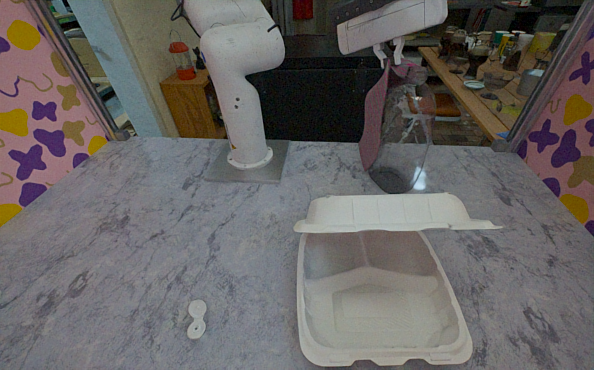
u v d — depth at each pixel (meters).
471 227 0.258
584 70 0.534
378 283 0.437
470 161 0.694
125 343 0.382
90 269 0.477
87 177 0.687
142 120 1.343
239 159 0.671
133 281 0.456
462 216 0.285
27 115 0.603
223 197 0.614
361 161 0.707
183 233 0.535
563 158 0.573
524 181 0.627
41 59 0.627
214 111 1.688
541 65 1.247
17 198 0.591
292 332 0.387
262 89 1.541
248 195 0.617
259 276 0.457
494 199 0.584
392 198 0.290
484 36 1.728
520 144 0.698
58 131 0.673
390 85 0.555
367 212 0.285
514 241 0.498
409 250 0.476
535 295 0.418
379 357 0.322
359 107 1.614
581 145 0.533
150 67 1.253
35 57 0.614
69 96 0.697
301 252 0.434
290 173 0.676
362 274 0.432
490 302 0.412
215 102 1.670
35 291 0.447
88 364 0.363
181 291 0.440
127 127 1.708
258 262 0.478
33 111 0.615
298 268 0.417
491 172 0.656
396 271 0.422
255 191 0.627
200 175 0.680
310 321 0.380
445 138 2.340
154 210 0.587
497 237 0.506
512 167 0.669
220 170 0.675
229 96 0.554
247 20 0.564
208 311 0.413
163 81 1.330
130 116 1.336
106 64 1.164
